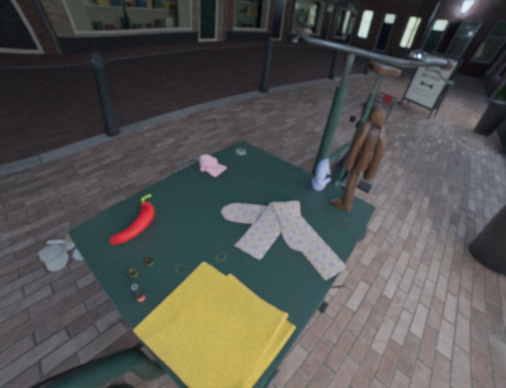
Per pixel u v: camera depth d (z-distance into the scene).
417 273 1.305
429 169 2.365
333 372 0.883
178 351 0.351
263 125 2.694
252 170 0.778
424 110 4.385
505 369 0.937
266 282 0.477
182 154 2.068
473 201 1.978
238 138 2.389
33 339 0.853
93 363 0.415
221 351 0.360
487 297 1.201
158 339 0.361
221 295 0.441
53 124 2.372
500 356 0.973
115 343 0.881
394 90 5.458
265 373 0.342
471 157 2.810
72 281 1.061
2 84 3.310
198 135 2.368
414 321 1.069
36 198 1.469
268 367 0.350
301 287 0.474
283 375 0.865
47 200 1.466
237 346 0.370
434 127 3.581
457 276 1.301
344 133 2.781
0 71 3.865
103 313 0.969
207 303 0.425
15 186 1.541
